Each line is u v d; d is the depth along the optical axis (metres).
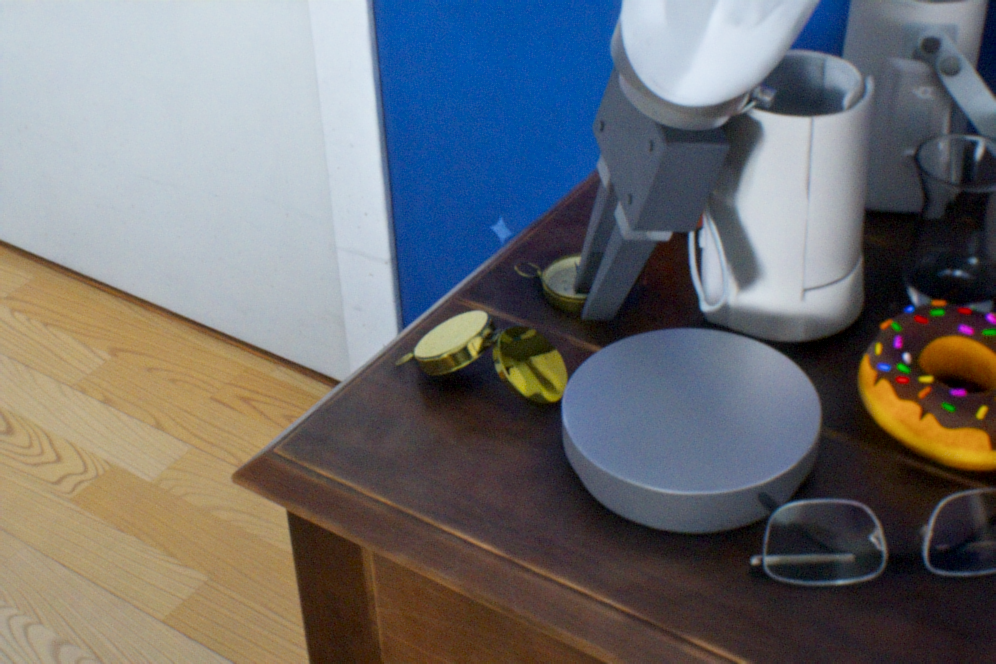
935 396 0.769
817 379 0.850
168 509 1.592
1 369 1.822
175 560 1.530
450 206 1.482
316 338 1.710
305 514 0.827
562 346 0.898
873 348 0.813
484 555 0.769
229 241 1.728
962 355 0.814
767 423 0.774
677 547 0.756
